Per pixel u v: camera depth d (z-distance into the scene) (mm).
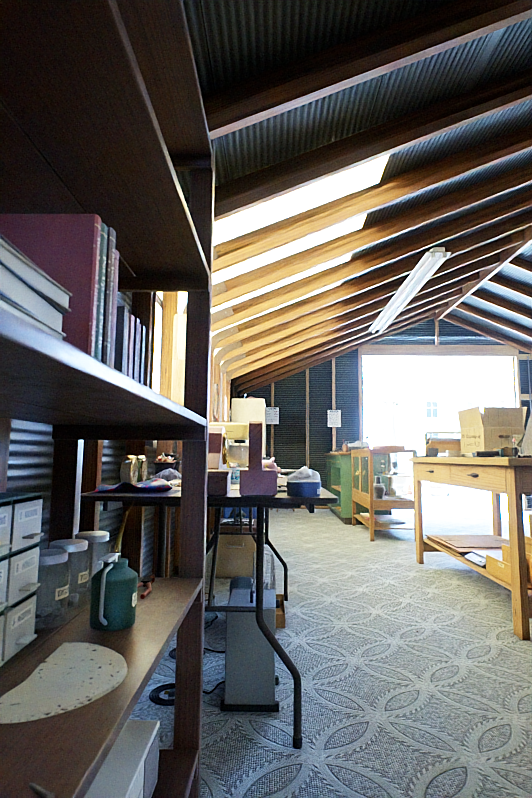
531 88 2480
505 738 1527
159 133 752
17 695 622
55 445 1295
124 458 1735
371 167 2873
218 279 3598
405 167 3037
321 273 4275
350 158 2446
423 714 1665
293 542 4990
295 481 1442
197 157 1368
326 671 1992
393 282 5518
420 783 1312
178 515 3442
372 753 1443
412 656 2151
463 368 10281
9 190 903
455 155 3092
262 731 1553
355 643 2295
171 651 2173
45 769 483
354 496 6137
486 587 3314
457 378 11605
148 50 1020
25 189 899
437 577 3580
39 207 964
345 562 4063
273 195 2434
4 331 325
